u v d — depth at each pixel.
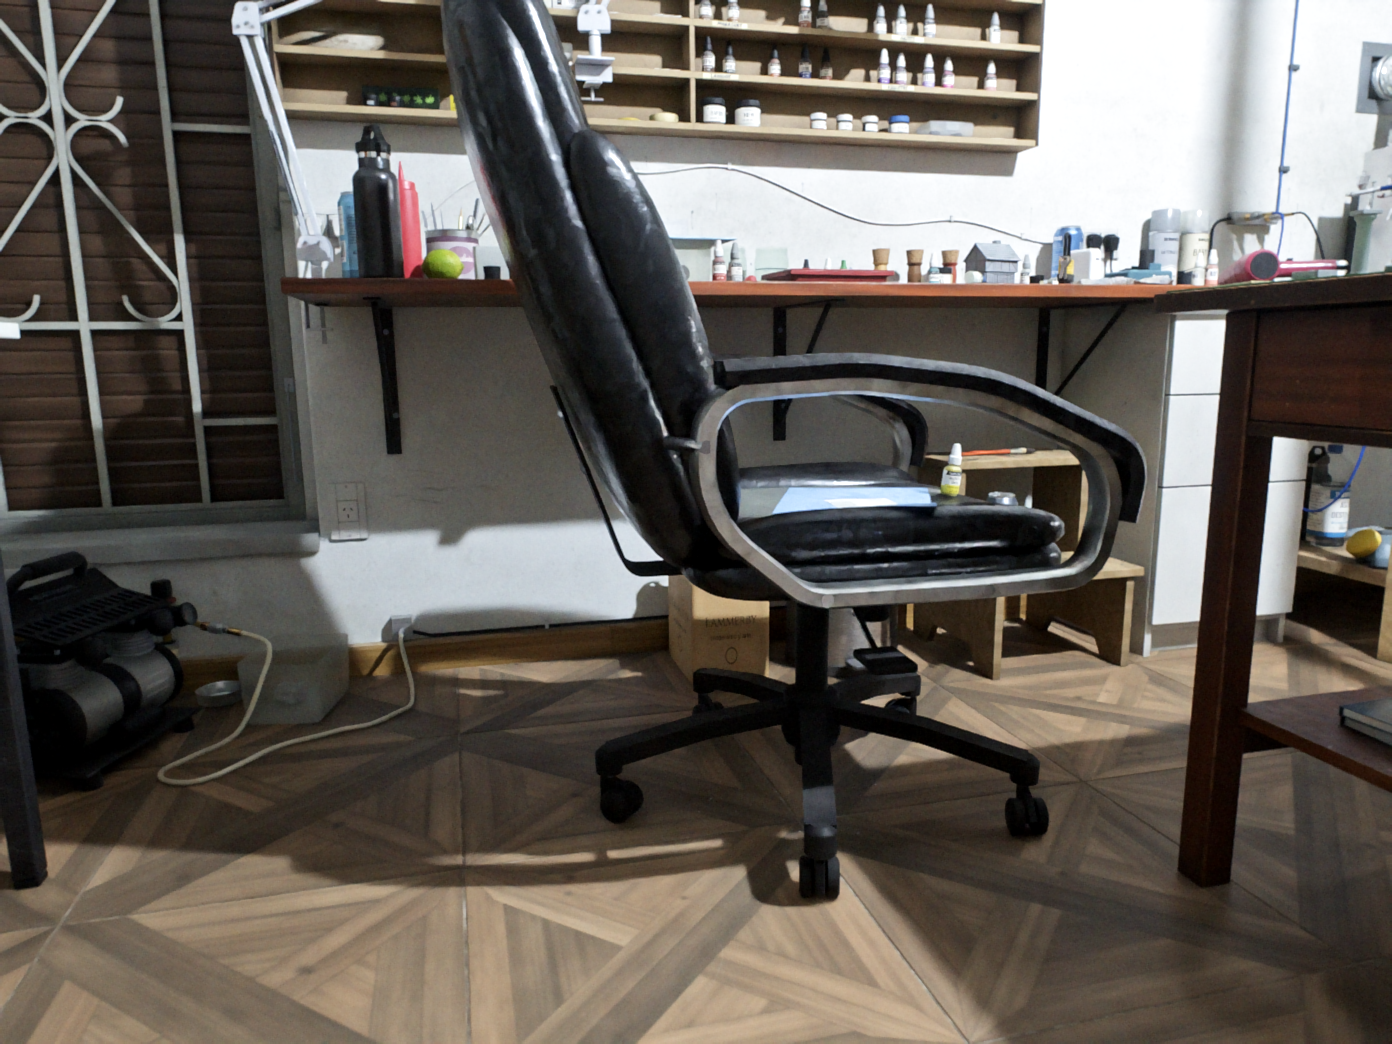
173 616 1.783
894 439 1.751
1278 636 2.219
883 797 1.473
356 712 1.850
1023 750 1.376
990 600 1.979
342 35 1.841
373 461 1.997
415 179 1.923
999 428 2.355
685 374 1.092
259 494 2.168
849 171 2.147
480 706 1.875
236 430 2.133
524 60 1.000
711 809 1.440
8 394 2.010
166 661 1.737
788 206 2.125
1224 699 1.169
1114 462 1.161
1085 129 2.274
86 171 1.975
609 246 1.042
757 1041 0.953
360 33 1.849
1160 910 1.168
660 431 1.085
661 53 1.996
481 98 1.004
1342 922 1.140
